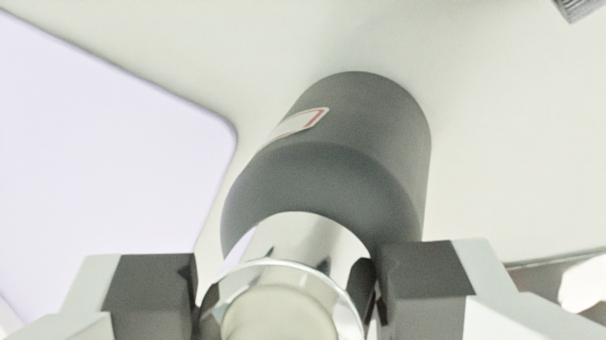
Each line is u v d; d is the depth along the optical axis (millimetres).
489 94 157
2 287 197
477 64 155
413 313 85
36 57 171
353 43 159
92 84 170
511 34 151
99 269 92
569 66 151
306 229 95
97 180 179
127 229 182
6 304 198
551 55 151
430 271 90
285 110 167
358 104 131
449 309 85
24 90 175
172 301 85
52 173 181
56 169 180
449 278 88
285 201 106
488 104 158
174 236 180
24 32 169
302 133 116
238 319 87
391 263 93
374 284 99
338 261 91
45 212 186
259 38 162
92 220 183
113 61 171
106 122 173
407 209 109
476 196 165
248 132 170
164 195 177
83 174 179
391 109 136
